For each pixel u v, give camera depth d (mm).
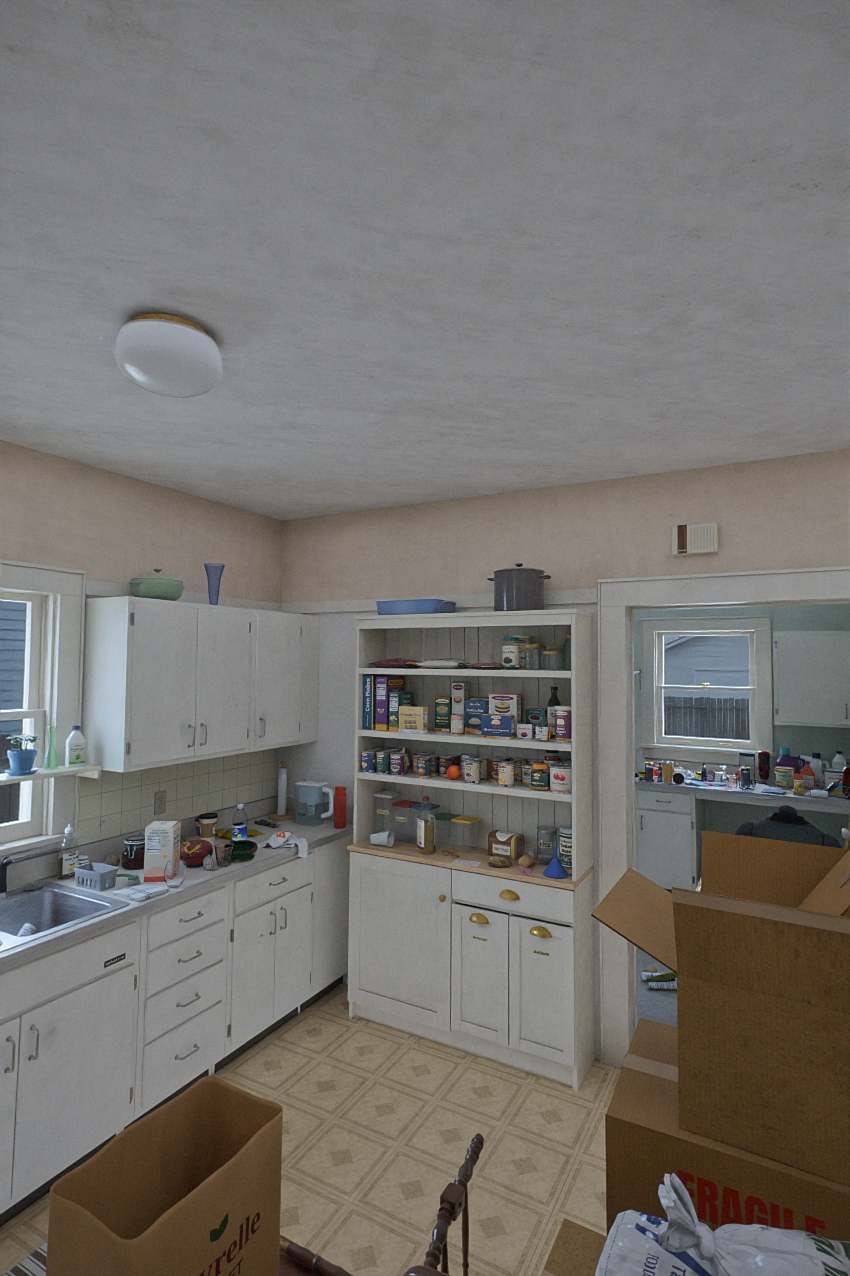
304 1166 2486
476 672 3236
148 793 3348
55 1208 958
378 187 1275
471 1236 2196
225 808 3794
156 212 1355
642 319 1749
